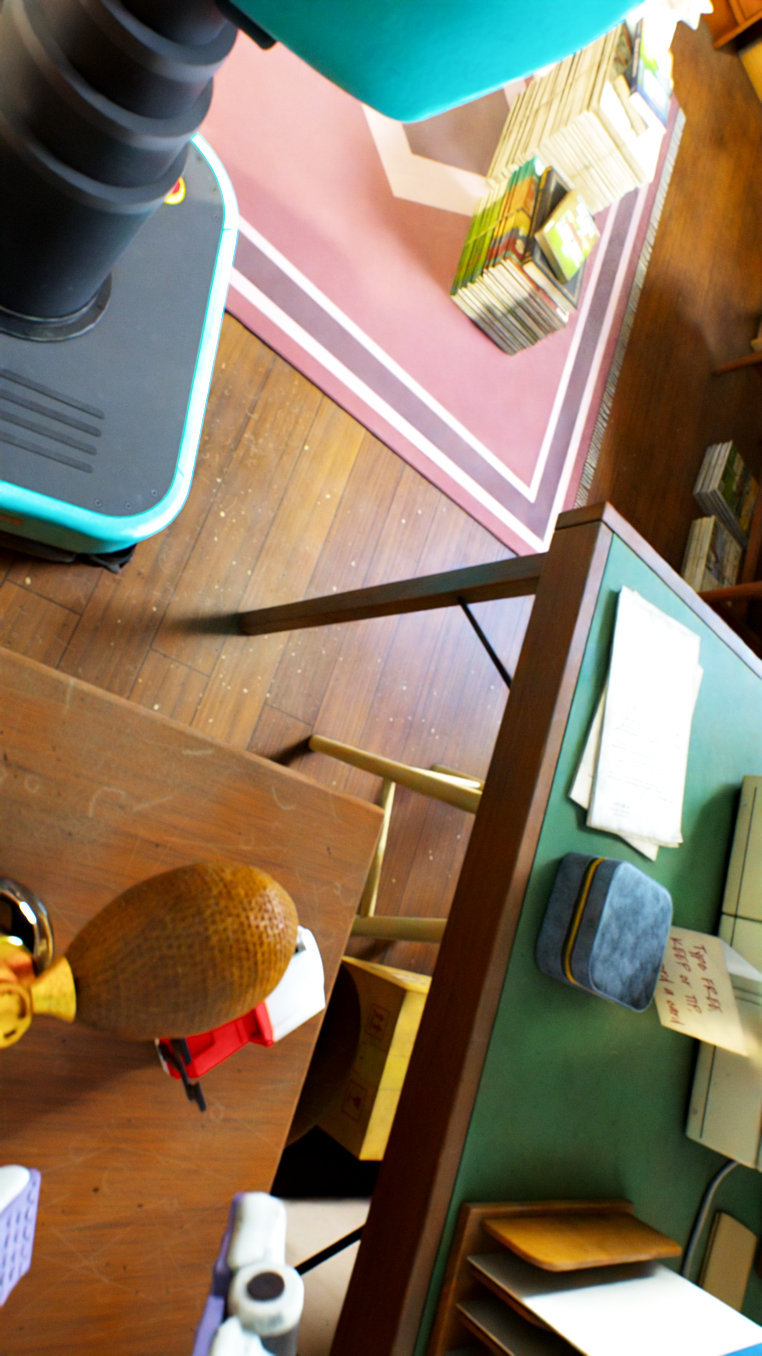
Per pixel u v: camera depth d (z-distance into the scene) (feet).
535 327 5.051
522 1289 1.538
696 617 2.455
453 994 1.776
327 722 4.237
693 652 2.398
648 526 6.636
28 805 0.879
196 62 1.588
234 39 1.652
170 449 2.828
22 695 0.879
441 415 4.907
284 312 4.111
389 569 4.584
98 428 2.645
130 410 2.729
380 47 1.325
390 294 4.640
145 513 2.757
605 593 2.104
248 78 4.005
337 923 1.172
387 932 3.463
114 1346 0.925
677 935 2.050
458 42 1.318
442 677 4.860
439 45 1.322
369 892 3.620
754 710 2.726
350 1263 2.979
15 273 2.225
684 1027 2.165
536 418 5.581
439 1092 1.689
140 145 1.749
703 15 7.652
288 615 3.492
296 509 4.142
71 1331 0.892
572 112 4.712
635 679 2.164
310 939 1.058
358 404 4.441
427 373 4.833
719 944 1.955
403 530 4.672
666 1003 2.182
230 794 1.055
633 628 2.165
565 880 1.880
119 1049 0.941
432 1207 1.593
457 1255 1.604
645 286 6.730
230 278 3.894
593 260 6.155
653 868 2.229
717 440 7.585
